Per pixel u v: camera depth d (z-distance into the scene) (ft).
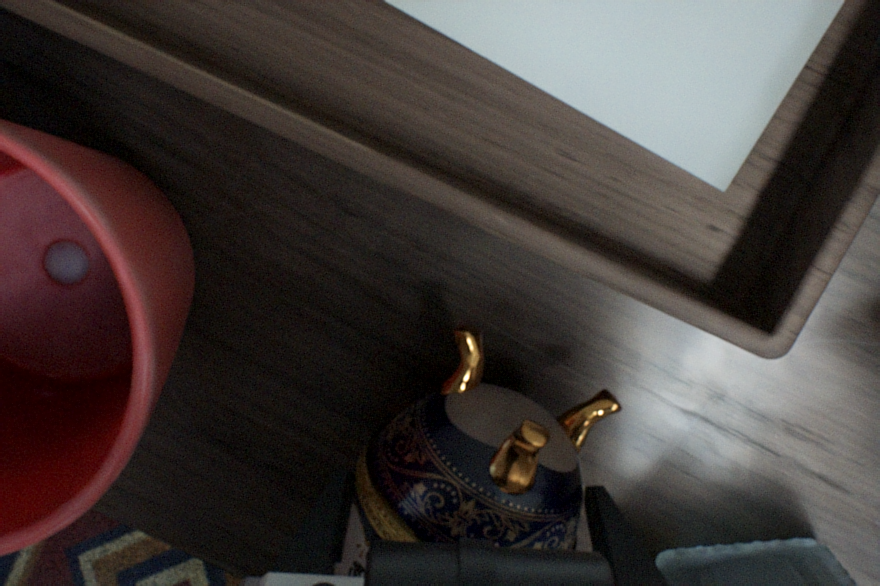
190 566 3.916
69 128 0.988
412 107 0.957
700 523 1.054
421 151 0.964
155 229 0.827
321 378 1.033
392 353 1.026
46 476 0.813
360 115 0.959
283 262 1.009
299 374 1.032
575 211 0.973
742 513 1.051
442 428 0.857
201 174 0.994
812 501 1.047
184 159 0.991
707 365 1.020
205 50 0.950
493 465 0.828
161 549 3.904
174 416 1.044
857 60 0.938
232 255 1.009
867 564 1.059
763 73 0.933
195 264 1.012
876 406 1.025
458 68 0.948
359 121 0.960
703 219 0.971
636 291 0.874
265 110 0.850
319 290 1.014
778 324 0.879
